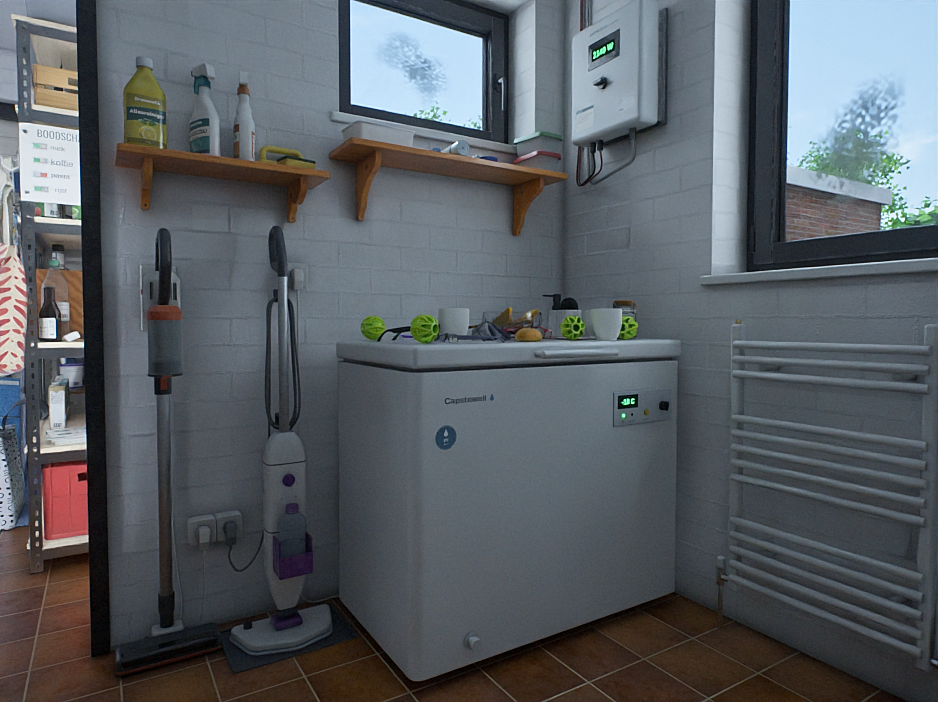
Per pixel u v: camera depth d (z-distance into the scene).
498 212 2.276
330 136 1.925
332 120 1.917
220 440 1.779
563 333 1.781
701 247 1.890
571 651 1.644
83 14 1.558
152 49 1.654
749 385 1.759
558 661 1.595
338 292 1.956
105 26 1.595
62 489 2.218
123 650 1.556
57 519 2.213
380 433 1.561
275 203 1.841
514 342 1.608
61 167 2.145
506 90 2.490
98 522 1.612
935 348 1.293
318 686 1.485
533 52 2.352
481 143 2.204
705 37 1.863
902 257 1.572
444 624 1.463
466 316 1.737
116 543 1.646
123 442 1.647
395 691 1.465
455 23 2.354
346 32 2.099
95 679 1.514
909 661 1.422
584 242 2.343
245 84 1.678
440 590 1.454
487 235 2.254
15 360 2.059
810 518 1.615
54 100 2.201
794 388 1.645
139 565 1.676
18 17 2.075
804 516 1.629
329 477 1.959
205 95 1.644
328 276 1.936
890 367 1.356
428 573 1.435
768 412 1.711
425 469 1.422
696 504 1.924
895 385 1.349
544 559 1.624
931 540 1.306
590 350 1.605
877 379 1.469
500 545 1.545
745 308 1.765
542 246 2.394
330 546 1.967
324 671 1.549
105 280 1.613
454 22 2.348
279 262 1.677
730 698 1.438
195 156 1.556
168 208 1.686
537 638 1.619
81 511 2.252
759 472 1.738
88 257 1.581
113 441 1.634
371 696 1.446
